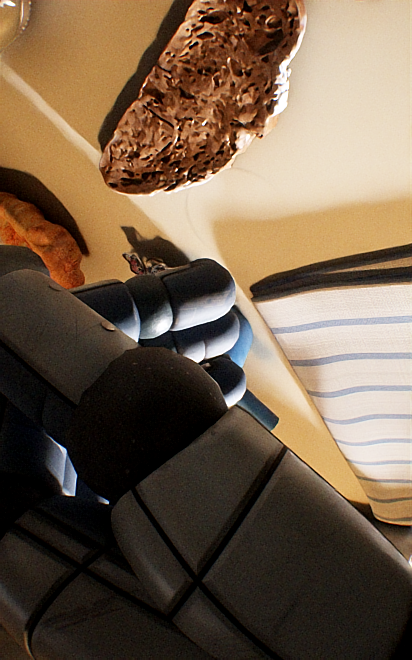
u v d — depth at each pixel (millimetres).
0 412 74
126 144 279
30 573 54
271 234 297
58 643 51
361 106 214
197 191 299
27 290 66
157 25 226
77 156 319
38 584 53
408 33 176
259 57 204
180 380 60
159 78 237
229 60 214
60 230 357
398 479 410
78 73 269
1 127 328
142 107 255
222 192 291
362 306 293
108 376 59
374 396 348
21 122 317
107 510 64
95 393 58
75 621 51
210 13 199
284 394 405
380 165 232
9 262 71
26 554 56
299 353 350
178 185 283
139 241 353
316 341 334
